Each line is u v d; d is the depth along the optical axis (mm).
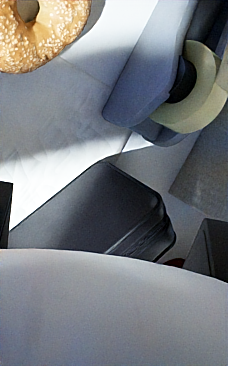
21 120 354
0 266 54
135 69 376
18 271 53
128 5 369
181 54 361
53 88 360
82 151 397
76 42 356
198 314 51
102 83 383
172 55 356
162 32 367
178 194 464
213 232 86
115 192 374
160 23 371
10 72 316
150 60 368
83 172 403
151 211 350
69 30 323
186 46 374
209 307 53
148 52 371
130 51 387
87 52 365
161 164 455
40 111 361
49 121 368
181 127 369
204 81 355
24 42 305
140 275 55
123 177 383
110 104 384
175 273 57
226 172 437
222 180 438
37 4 326
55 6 311
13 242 372
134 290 52
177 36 359
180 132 380
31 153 370
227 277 78
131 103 370
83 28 332
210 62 355
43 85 354
